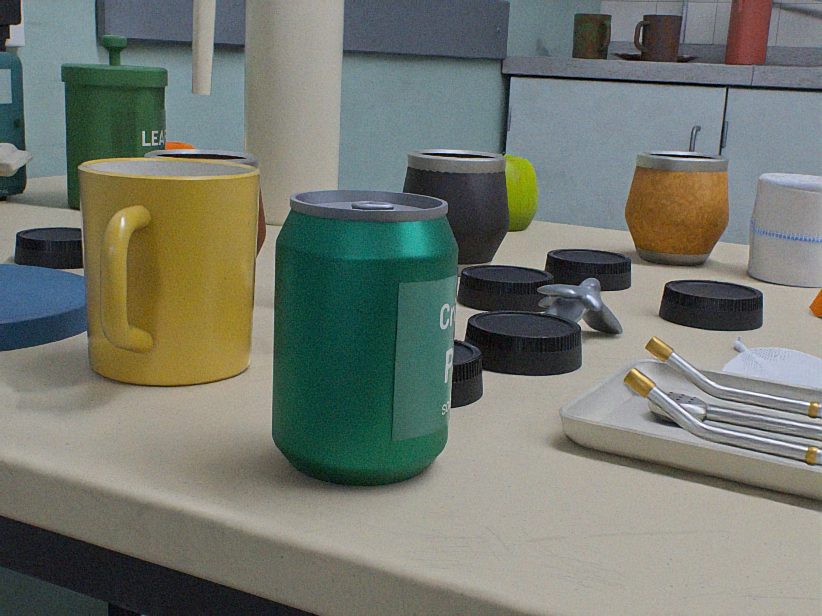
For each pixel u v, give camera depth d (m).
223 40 1.480
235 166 0.535
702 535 0.364
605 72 2.247
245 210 0.496
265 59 0.931
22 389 0.482
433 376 0.385
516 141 2.374
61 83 1.264
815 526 0.376
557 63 2.291
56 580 0.454
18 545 0.461
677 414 0.436
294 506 0.371
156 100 0.990
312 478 0.396
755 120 2.137
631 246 0.940
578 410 0.457
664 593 0.323
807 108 2.089
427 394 0.384
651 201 0.844
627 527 0.368
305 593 0.348
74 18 1.268
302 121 0.940
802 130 2.100
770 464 0.399
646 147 2.245
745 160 2.158
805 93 2.086
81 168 0.489
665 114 2.215
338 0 0.939
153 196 0.470
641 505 0.387
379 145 1.938
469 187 0.749
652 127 2.232
